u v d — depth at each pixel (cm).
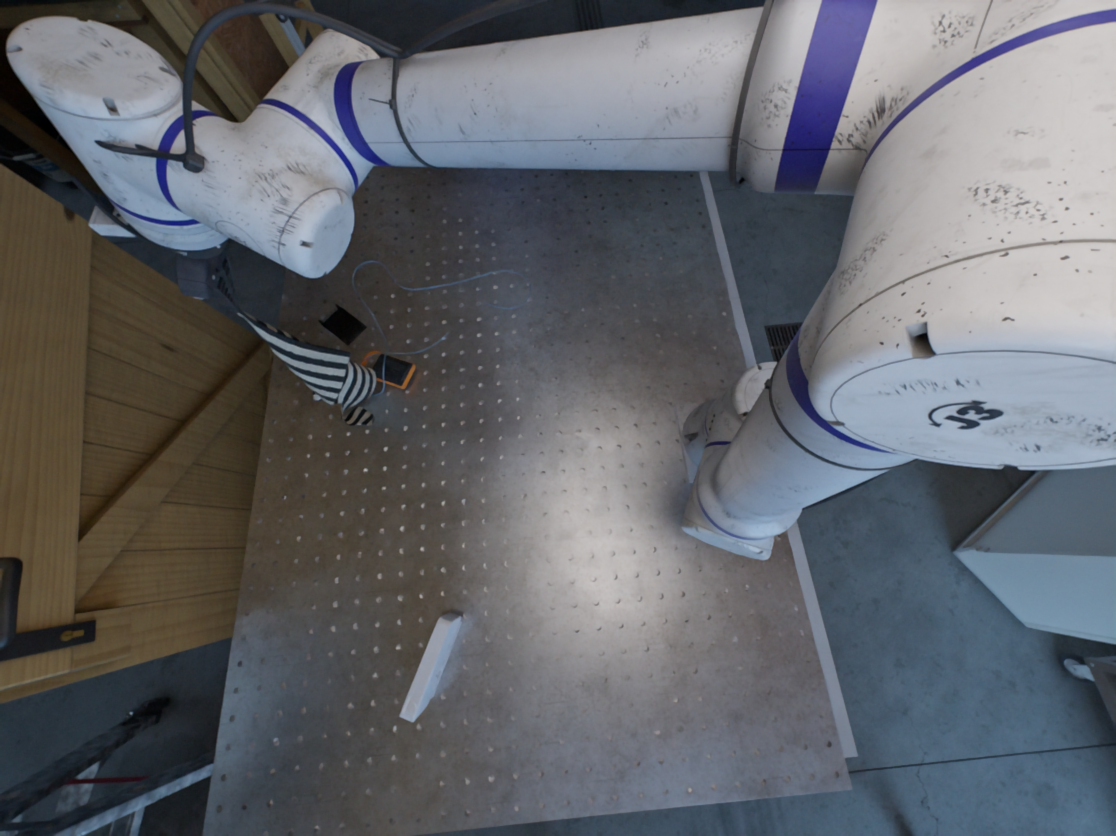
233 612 111.5
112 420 95.5
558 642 86.7
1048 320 11.7
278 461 99.5
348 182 42.3
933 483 170.4
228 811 78.7
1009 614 155.1
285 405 104.0
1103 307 11.3
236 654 86.8
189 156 33.4
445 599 89.5
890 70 20.1
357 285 114.7
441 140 35.2
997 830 135.8
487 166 37.1
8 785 143.0
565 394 103.9
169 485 101.6
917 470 172.1
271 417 103.0
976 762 141.3
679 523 93.8
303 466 99.1
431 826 77.5
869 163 21.1
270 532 94.4
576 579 90.4
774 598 88.8
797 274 202.5
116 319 104.3
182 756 144.7
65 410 83.8
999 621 154.4
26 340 81.0
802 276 202.1
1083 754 141.8
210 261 50.2
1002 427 16.1
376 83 35.2
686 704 83.0
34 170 229.2
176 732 147.0
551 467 98.2
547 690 84.0
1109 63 14.1
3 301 79.3
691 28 24.7
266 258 209.4
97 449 90.5
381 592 90.2
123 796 97.6
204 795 141.2
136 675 152.6
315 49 39.5
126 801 95.6
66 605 74.4
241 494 127.0
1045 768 140.7
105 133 32.7
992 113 15.5
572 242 118.3
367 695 84.2
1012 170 14.0
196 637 99.4
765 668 84.8
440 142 35.4
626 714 82.6
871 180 19.9
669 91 25.6
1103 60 14.2
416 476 97.9
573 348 107.9
